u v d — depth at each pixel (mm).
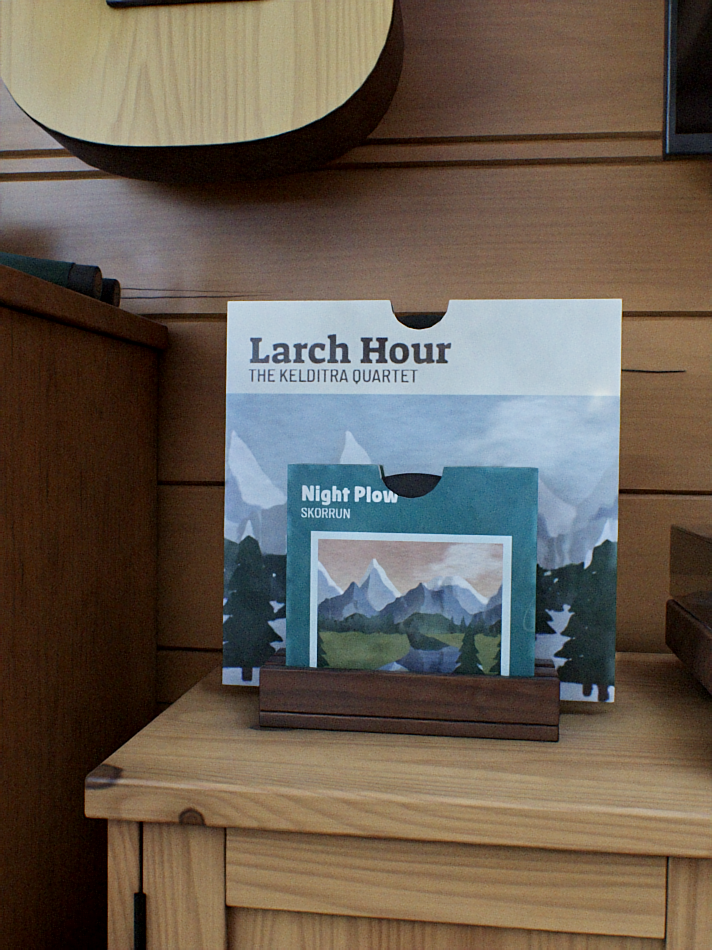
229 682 781
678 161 985
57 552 806
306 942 605
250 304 776
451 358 755
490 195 1007
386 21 847
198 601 1063
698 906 565
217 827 602
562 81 993
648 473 995
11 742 731
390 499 698
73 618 840
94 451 880
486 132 1005
